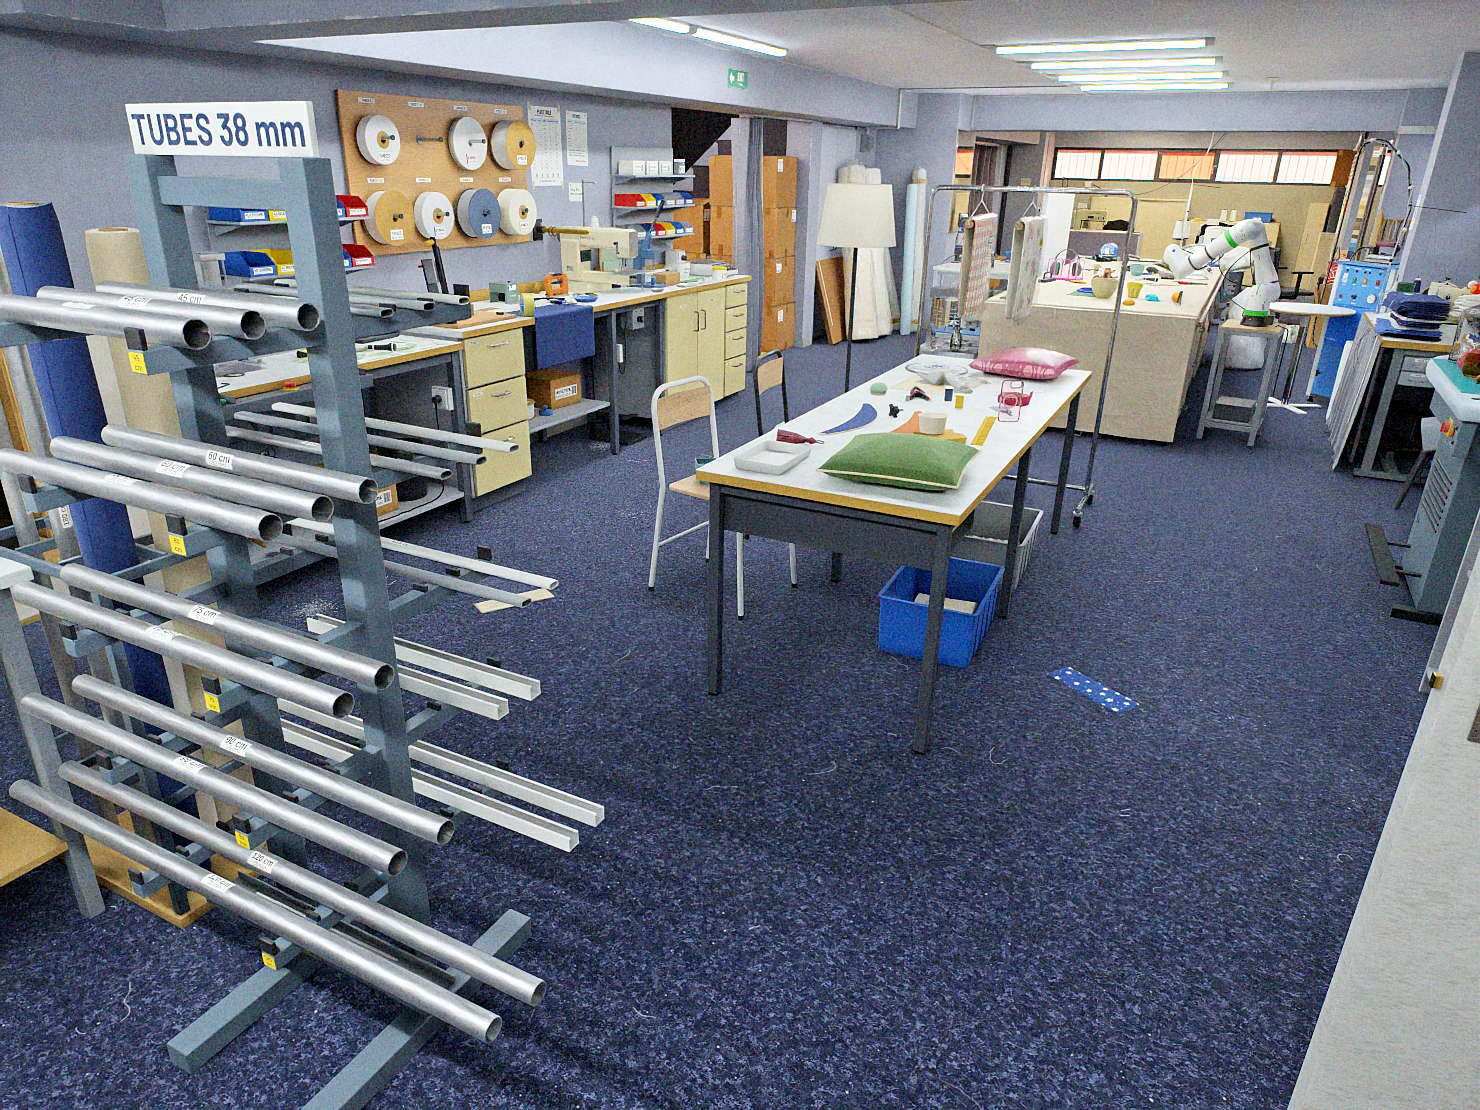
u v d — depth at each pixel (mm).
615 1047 1907
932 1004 2018
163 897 2228
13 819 2183
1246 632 3683
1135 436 6163
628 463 5613
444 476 1509
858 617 3746
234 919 2208
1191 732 3017
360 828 2516
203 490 1392
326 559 4195
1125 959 2143
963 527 3020
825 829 2545
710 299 6371
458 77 4793
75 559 1968
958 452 2806
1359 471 5590
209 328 1192
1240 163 14652
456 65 4330
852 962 2121
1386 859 1375
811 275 9164
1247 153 14569
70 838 2121
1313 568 4294
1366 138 11359
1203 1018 1997
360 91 4399
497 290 5226
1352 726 3067
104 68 3436
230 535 1318
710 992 2037
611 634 3575
